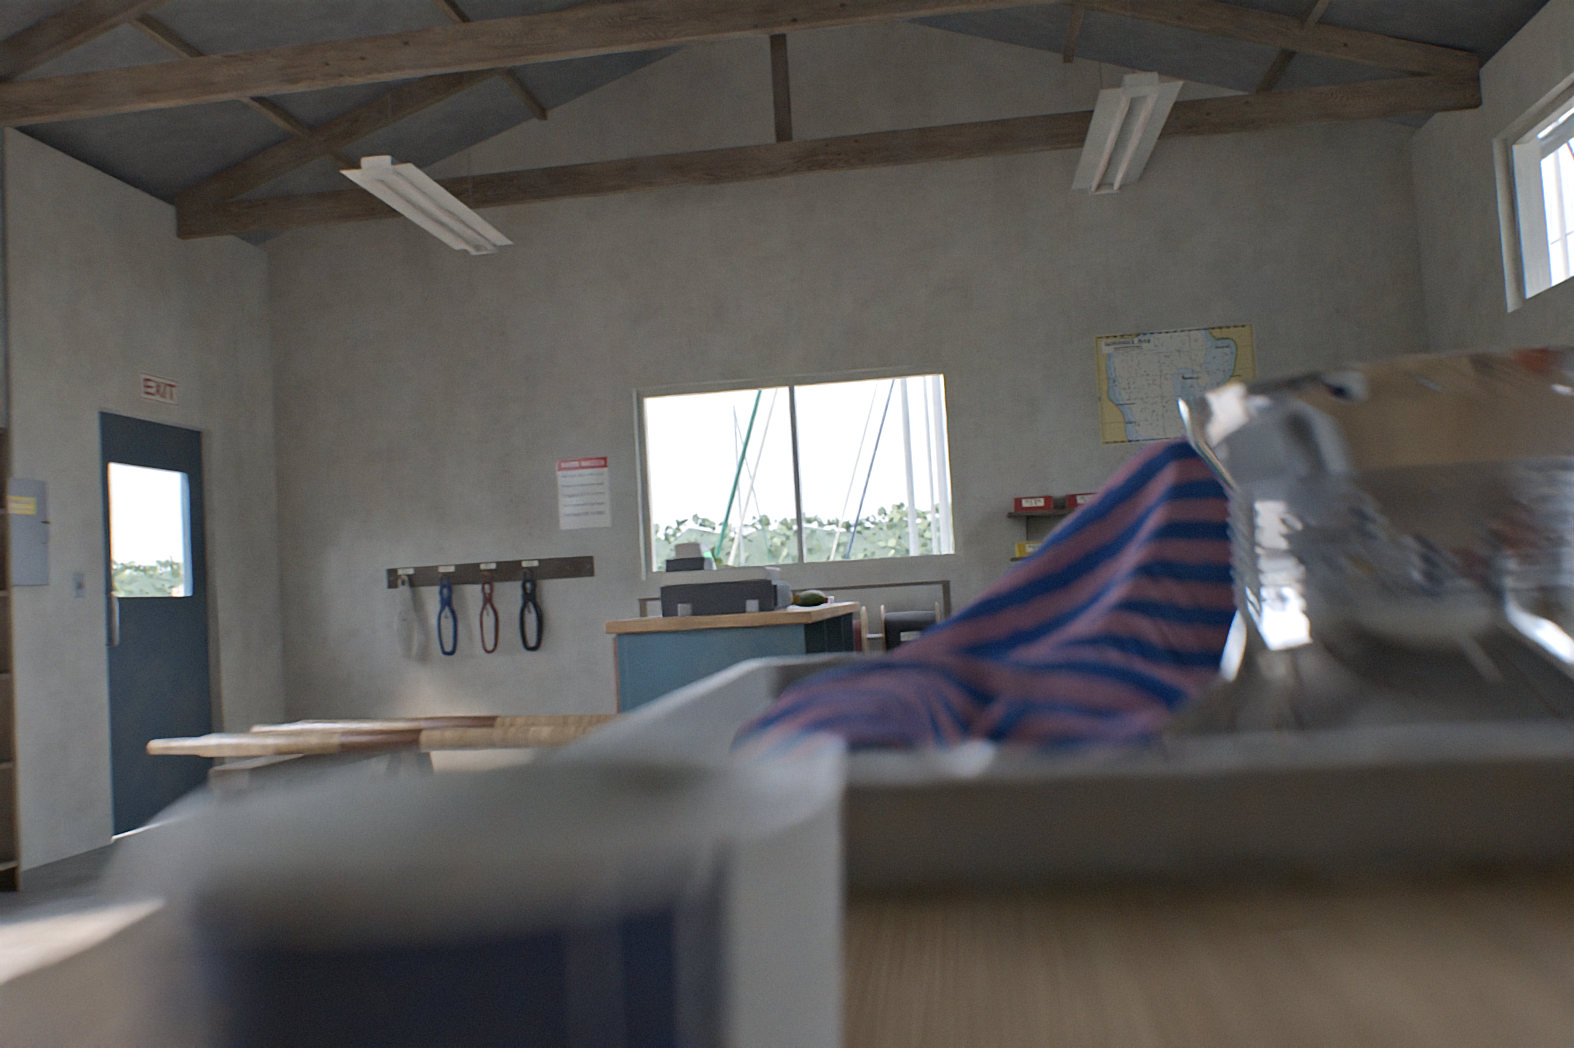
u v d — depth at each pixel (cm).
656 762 20.4
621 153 745.1
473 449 749.9
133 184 659.0
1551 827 26.5
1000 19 694.0
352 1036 12.5
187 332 685.0
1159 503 60.5
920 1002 21.0
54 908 460.5
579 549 738.7
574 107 750.2
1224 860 27.2
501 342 750.3
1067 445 703.5
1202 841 27.2
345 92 652.9
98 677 595.8
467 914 12.5
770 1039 14.0
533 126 753.1
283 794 18.5
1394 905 25.2
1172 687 48.4
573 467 741.0
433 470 752.7
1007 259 712.2
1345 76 652.9
